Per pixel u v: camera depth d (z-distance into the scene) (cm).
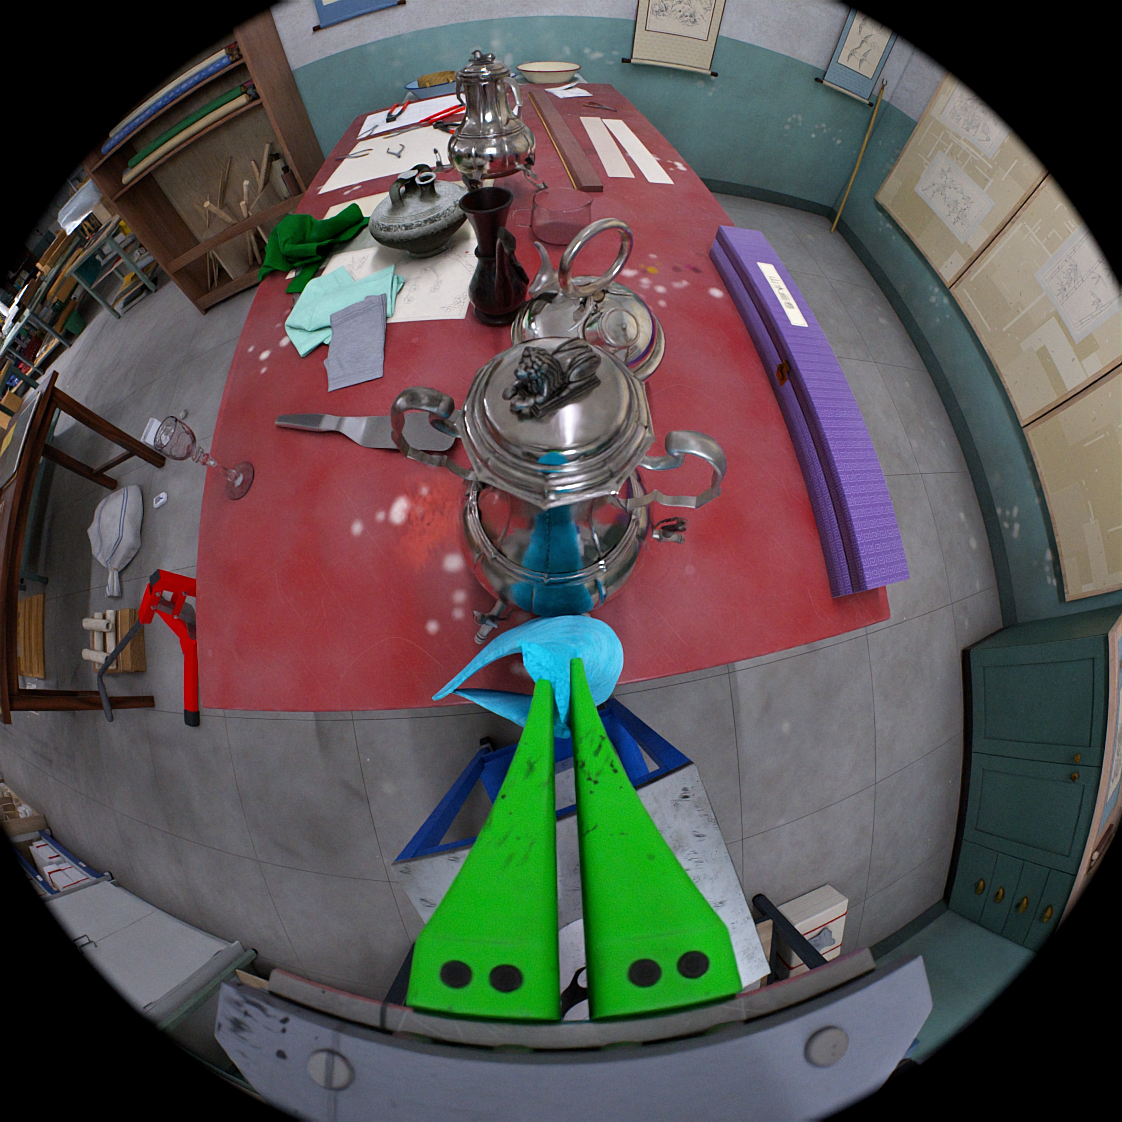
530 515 24.0
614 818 6.4
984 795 91.1
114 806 98.5
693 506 26.6
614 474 17.8
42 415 57.1
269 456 50.4
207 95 48.8
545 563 28.3
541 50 87.0
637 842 5.8
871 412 145.3
